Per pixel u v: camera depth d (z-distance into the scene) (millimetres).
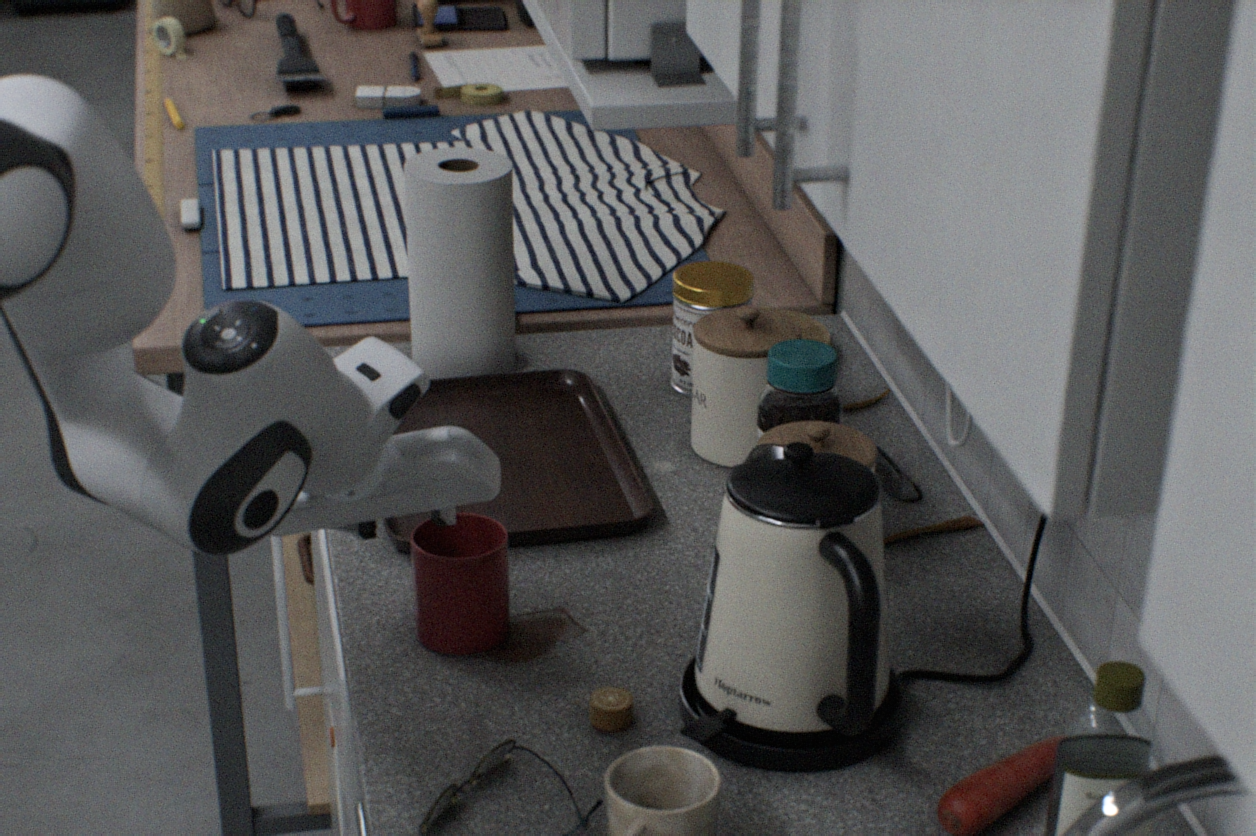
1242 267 788
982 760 1721
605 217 2739
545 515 2045
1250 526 799
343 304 2491
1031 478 1019
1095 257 939
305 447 1548
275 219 2705
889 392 2311
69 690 3373
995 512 2038
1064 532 1868
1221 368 812
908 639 1877
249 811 2761
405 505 1713
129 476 1523
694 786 1573
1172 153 920
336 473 1611
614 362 2360
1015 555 1994
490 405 2248
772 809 1657
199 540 1515
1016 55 991
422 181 2198
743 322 2118
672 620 1895
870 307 2382
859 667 1603
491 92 3149
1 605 3588
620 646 1855
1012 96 1001
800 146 1375
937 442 2191
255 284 2528
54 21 6509
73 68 6114
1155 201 930
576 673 1817
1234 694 825
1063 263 957
